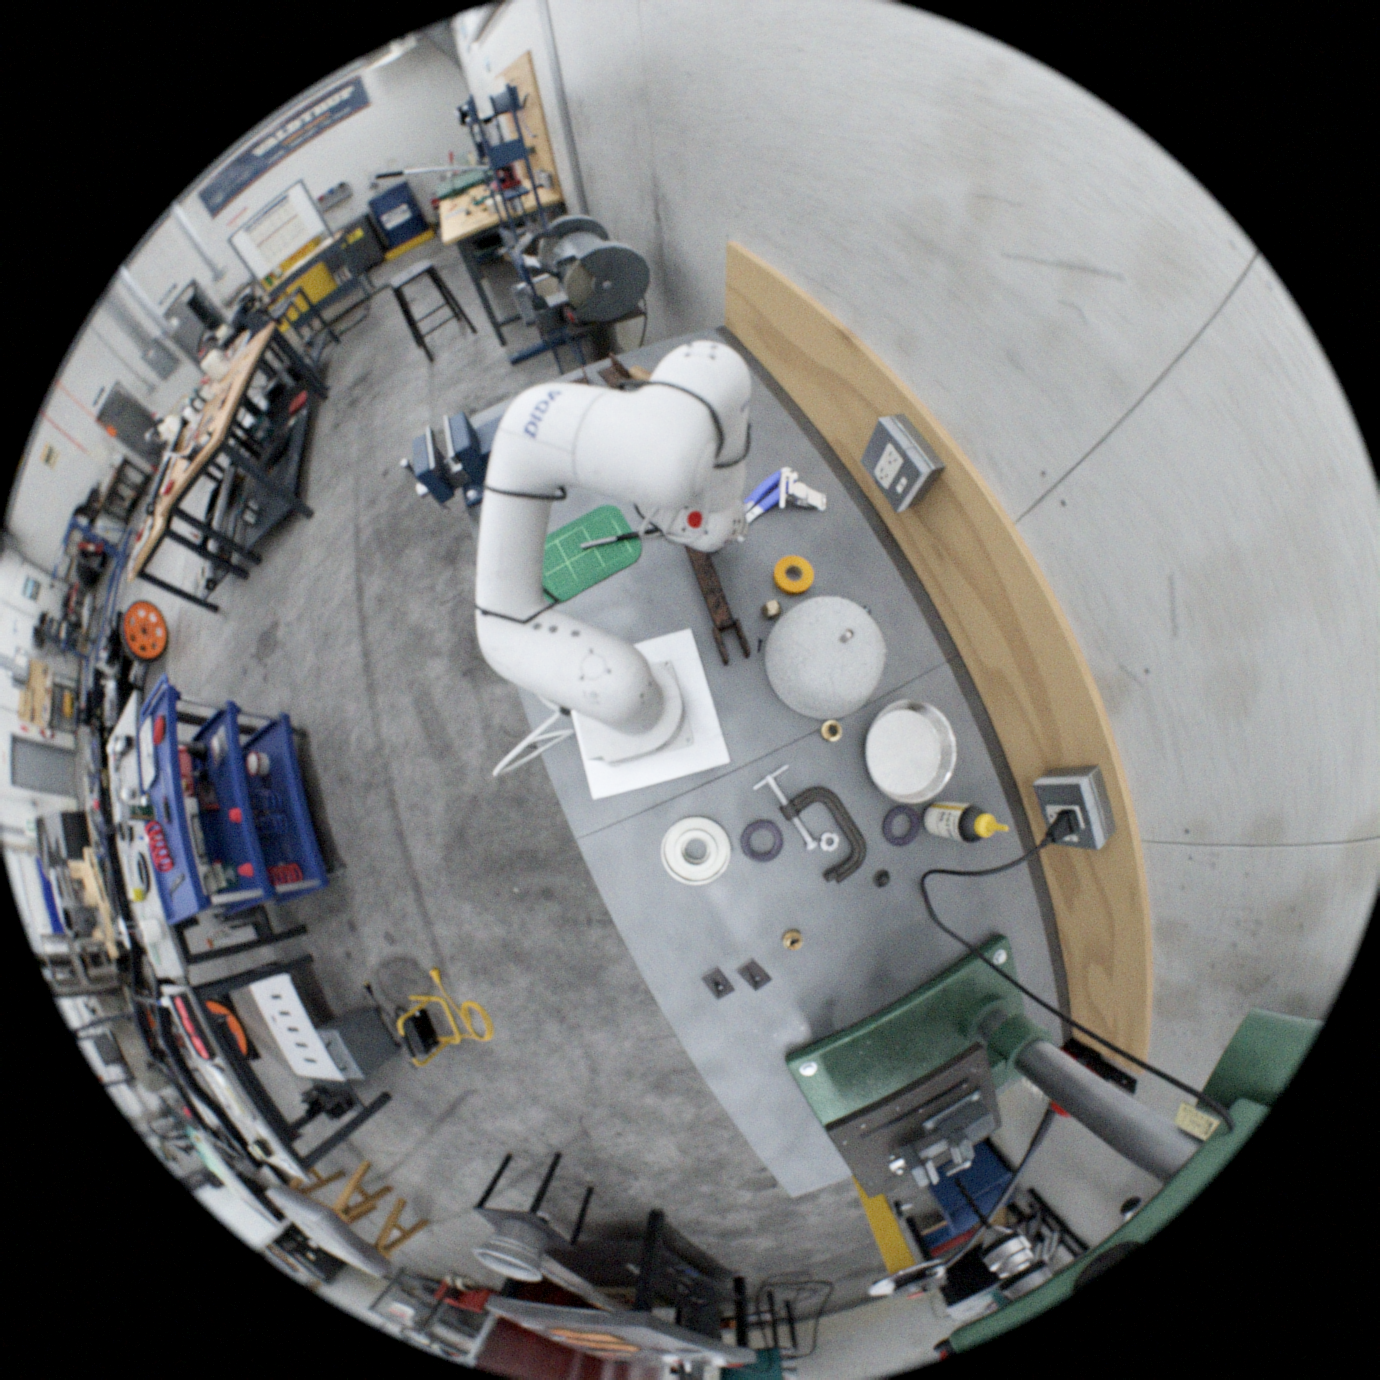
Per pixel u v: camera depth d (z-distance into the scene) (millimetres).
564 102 470
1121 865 382
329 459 1916
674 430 254
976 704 637
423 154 1590
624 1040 1322
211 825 1006
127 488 2110
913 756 614
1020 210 149
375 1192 858
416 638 1644
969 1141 261
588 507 720
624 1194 1114
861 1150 329
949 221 230
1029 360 283
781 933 582
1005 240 195
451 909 1431
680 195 585
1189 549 208
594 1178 1141
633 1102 1256
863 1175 315
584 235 741
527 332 2022
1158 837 321
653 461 260
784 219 434
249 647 1689
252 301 989
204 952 722
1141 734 336
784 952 576
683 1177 1147
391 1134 1135
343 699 1605
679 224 684
